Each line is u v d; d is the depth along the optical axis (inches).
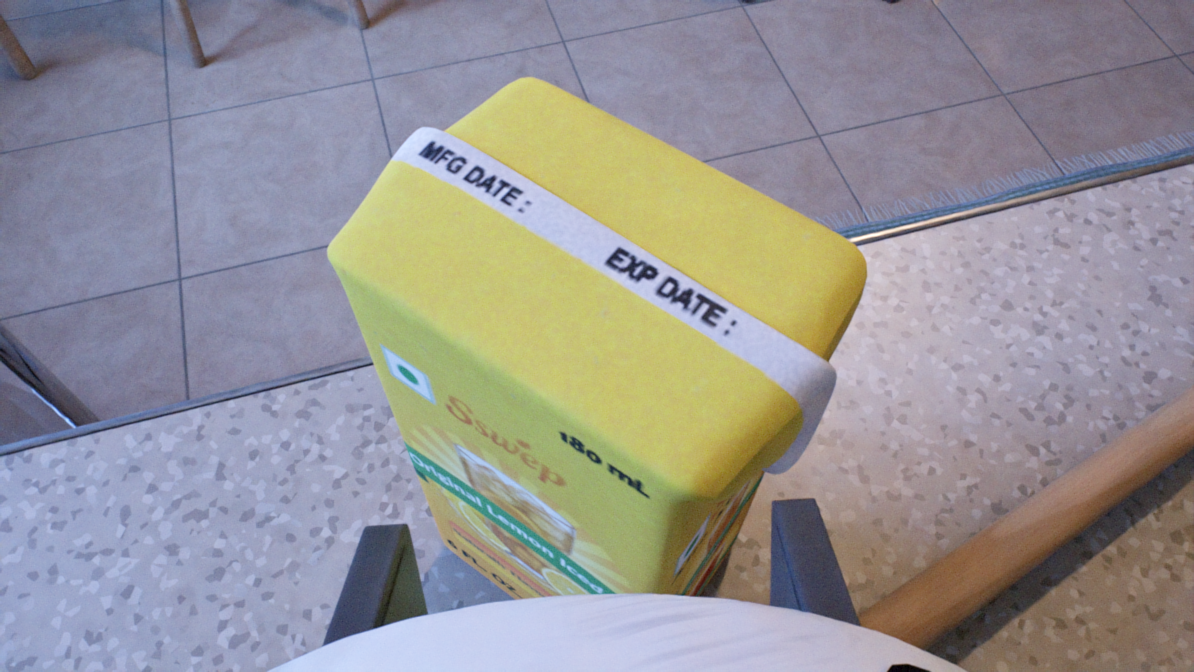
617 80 59.31
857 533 7.75
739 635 2.16
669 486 3.67
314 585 7.52
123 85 59.15
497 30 61.96
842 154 55.78
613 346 3.93
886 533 7.75
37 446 8.23
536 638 2.14
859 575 7.56
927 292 9.09
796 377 3.86
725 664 2.05
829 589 3.01
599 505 4.34
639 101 58.28
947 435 8.24
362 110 57.89
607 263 4.13
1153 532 7.75
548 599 2.35
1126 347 8.74
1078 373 8.58
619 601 2.31
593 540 4.82
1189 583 7.51
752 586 7.51
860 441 8.21
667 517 3.93
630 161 4.54
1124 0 63.56
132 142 56.44
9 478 8.03
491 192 4.36
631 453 3.71
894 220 52.70
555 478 4.46
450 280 4.13
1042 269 9.24
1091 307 8.99
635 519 4.17
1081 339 8.79
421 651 2.18
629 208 4.37
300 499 7.92
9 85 59.17
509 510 5.45
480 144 4.61
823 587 3.03
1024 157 55.62
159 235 52.50
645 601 2.30
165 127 57.12
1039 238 9.45
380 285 4.15
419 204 4.35
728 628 2.18
